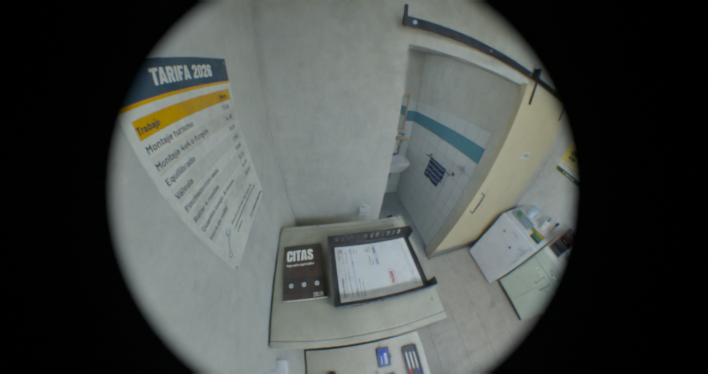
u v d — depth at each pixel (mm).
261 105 526
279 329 371
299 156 752
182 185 181
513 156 883
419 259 560
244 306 295
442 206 1645
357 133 717
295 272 510
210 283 211
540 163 1076
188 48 154
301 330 375
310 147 731
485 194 1127
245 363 216
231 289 267
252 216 422
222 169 293
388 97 622
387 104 642
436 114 1560
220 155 286
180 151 177
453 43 468
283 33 414
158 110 128
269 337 363
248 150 430
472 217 1342
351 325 392
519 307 1020
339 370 584
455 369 830
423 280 489
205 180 237
